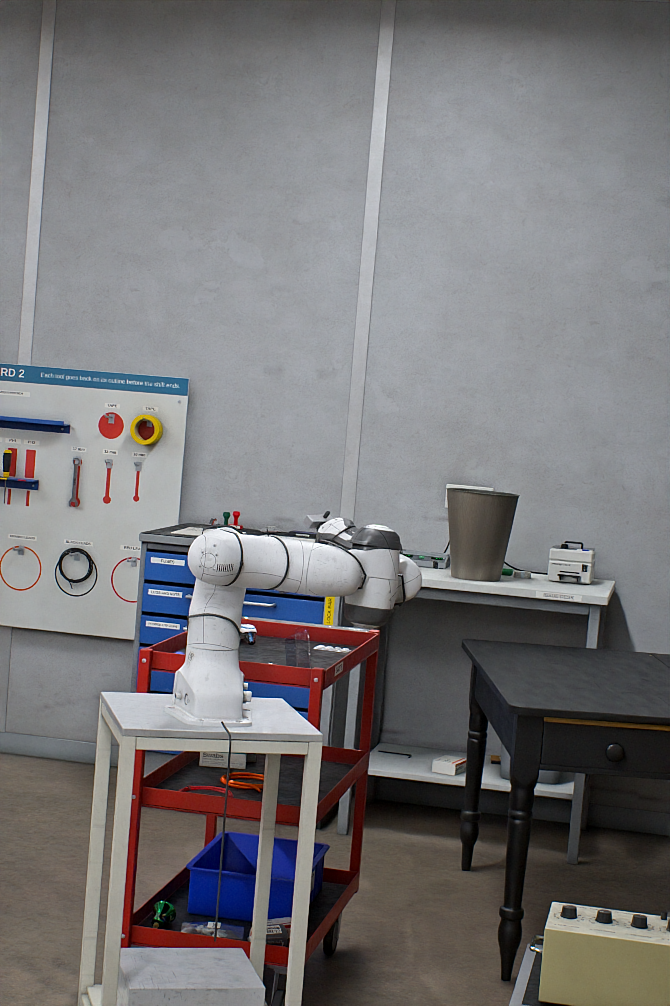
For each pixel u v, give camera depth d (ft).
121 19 21.903
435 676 21.494
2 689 22.569
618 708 15.156
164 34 21.806
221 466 21.899
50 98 22.123
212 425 21.899
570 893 18.155
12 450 22.243
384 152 21.343
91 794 20.740
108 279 22.077
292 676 13.360
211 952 12.776
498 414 21.212
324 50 21.431
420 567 20.646
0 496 22.300
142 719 11.858
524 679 16.344
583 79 20.851
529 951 12.988
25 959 14.777
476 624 21.370
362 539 12.233
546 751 15.045
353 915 16.777
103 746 12.713
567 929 11.764
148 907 14.386
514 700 15.127
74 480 22.027
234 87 21.664
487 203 21.130
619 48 20.756
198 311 21.872
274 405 21.737
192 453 21.964
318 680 13.233
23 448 22.214
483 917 17.057
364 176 21.402
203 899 14.497
